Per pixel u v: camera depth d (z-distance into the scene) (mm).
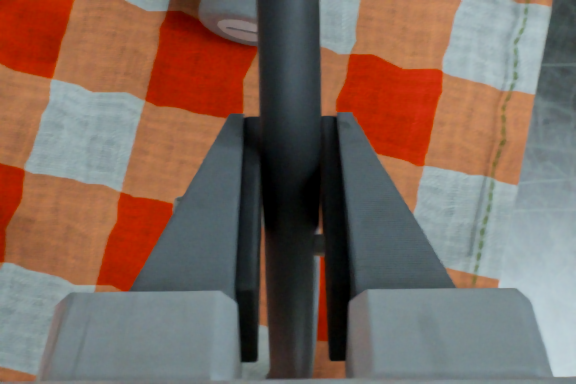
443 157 220
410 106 222
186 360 73
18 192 219
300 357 135
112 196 219
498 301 77
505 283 216
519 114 222
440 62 224
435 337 74
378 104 222
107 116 222
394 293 78
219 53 225
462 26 226
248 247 97
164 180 219
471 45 225
